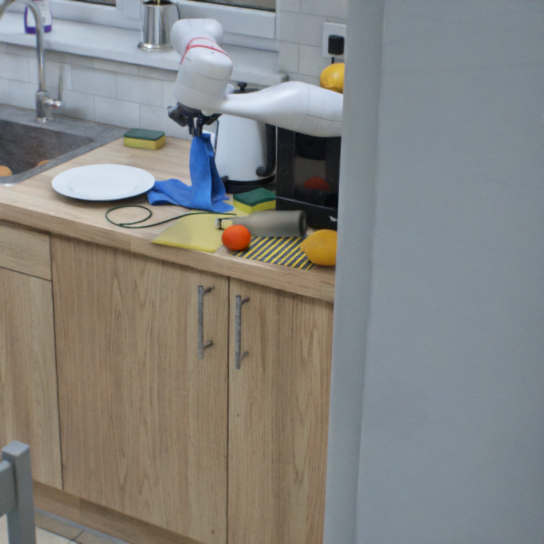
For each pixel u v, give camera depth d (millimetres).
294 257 2642
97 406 3029
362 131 227
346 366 245
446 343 226
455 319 223
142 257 2805
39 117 3470
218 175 2909
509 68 203
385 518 245
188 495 2978
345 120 228
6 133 3507
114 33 3507
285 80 3130
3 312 3083
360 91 224
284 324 2672
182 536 3126
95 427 3056
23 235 2964
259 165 2975
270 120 2362
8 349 3118
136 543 3217
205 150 2886
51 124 3455
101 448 3070
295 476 2796
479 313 220
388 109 216
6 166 3539
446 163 214
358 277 237
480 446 229
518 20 199
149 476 3021
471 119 209
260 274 2610
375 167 228
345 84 226
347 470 254
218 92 2305
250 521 2907
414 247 222
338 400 249
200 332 2737
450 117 211
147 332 2871
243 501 2897
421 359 229
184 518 3010
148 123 3401
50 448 3162
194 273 2747
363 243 234
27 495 2066
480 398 226
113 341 2932
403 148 217
